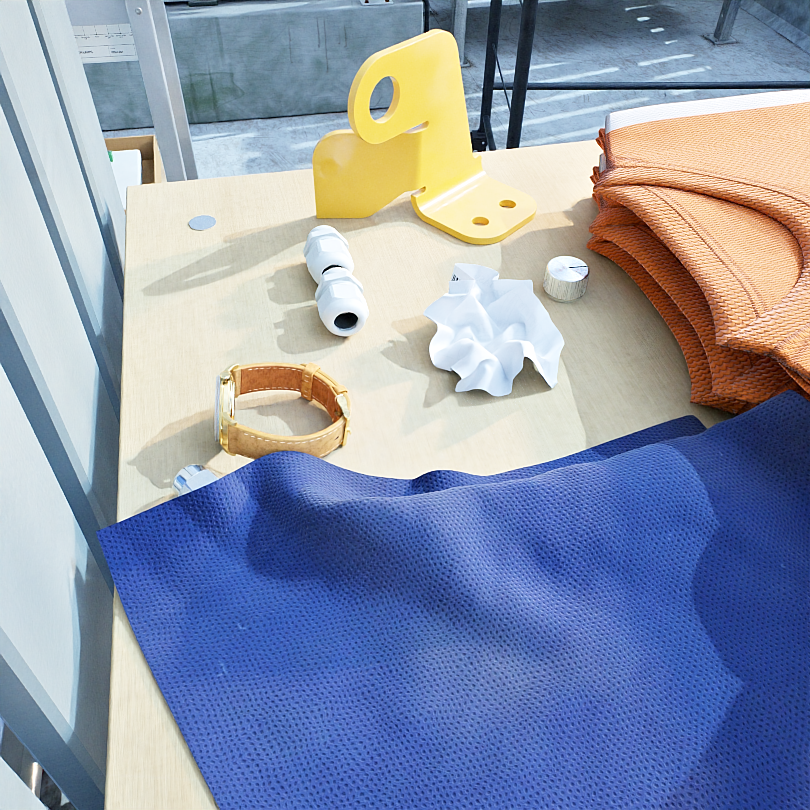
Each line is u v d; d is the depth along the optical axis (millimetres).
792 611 316
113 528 322
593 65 2712
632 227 469
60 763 304
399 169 502
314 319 450
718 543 334
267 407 399
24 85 375
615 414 400
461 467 373
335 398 379
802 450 348
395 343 436
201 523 331
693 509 340
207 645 305
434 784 268
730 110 509
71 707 296
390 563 316
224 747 278
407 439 385
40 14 445
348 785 269
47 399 332
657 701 289
